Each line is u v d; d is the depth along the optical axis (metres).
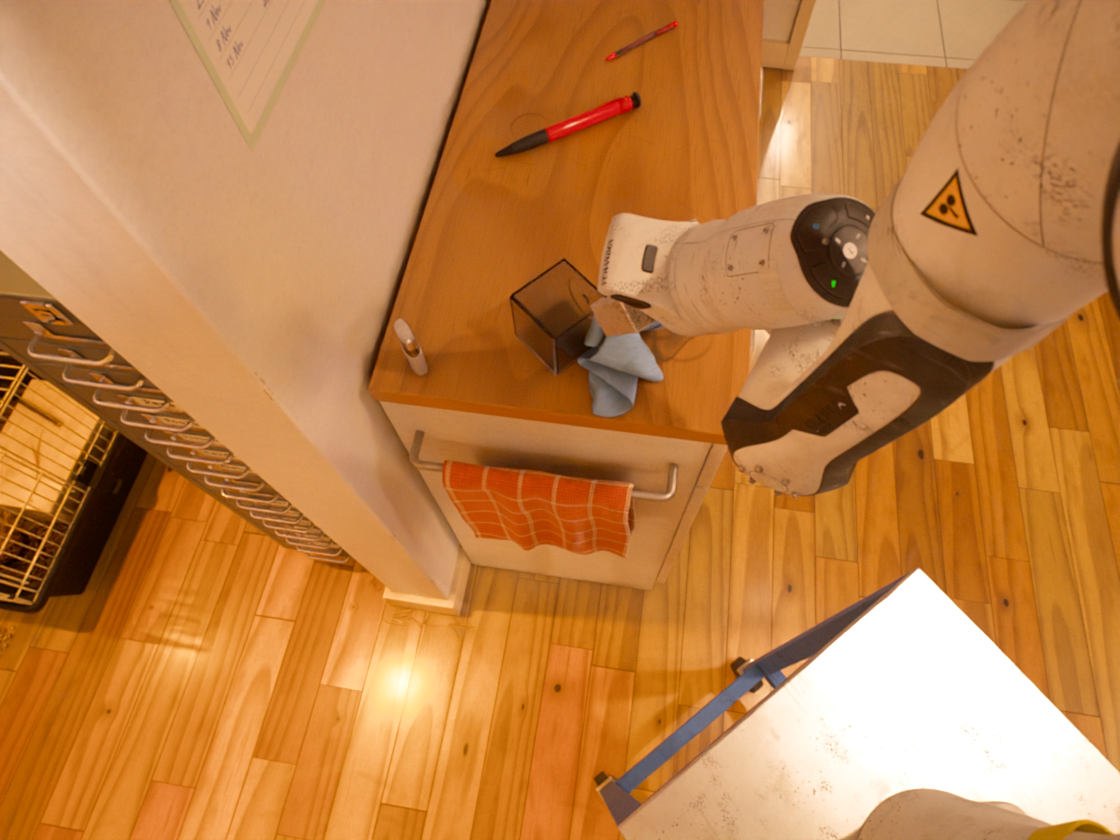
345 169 0.696
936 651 0.638
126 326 0.531
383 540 1.026
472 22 1.068
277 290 0.595
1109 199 0.159
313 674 1.424
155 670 1.435
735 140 0.944
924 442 1.625
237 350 0.547
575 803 1.309
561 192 0.909
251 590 1.505
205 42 0.463
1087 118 0.217
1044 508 1.546
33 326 0.724
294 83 0.581
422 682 1.412
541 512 0.935
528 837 1.286
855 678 0.630
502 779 1.330
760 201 1.972
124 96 0.400
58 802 1.330
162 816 1.315
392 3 0.760
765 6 2.063
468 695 1.399
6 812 1.325
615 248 0.526
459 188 0.916
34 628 1.479
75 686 1.425
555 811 1.304
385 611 1.478
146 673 1.433
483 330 0.814
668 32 1.049
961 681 0.626
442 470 0.855
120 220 0.411
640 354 0.748
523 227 0.883
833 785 0.592
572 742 1.356
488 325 0.817
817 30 2.302
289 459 0.757
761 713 0.618
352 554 1.146
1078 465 1.590
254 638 1.459
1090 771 0.592
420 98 0.883
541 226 0.883
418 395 0.777
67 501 1.458
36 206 0.410
